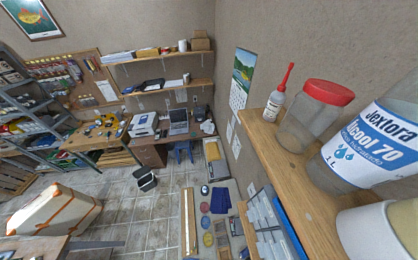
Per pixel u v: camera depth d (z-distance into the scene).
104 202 1.591
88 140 1.393
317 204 0.161
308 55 0.264
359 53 0.171
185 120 1.708
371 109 0.110
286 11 0.306
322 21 0.220
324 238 0.132
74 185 1.771
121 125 1.514
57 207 1.012
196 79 1.533
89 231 1.326
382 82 0.149
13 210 1.465
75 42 1.031
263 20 0.414
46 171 1.966
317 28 0.232
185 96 1.741
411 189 0.130
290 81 0.333
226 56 0.929
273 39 0.379
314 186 0.181
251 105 0.615
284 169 0.209
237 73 0.740
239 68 0.698
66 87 1.276
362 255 0.104
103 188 1.744
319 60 0.239
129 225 1.394
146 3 0.961
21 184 1.676
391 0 0.130
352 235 0.116
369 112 0.112
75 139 1.416
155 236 1.319
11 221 0.804
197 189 0.943
